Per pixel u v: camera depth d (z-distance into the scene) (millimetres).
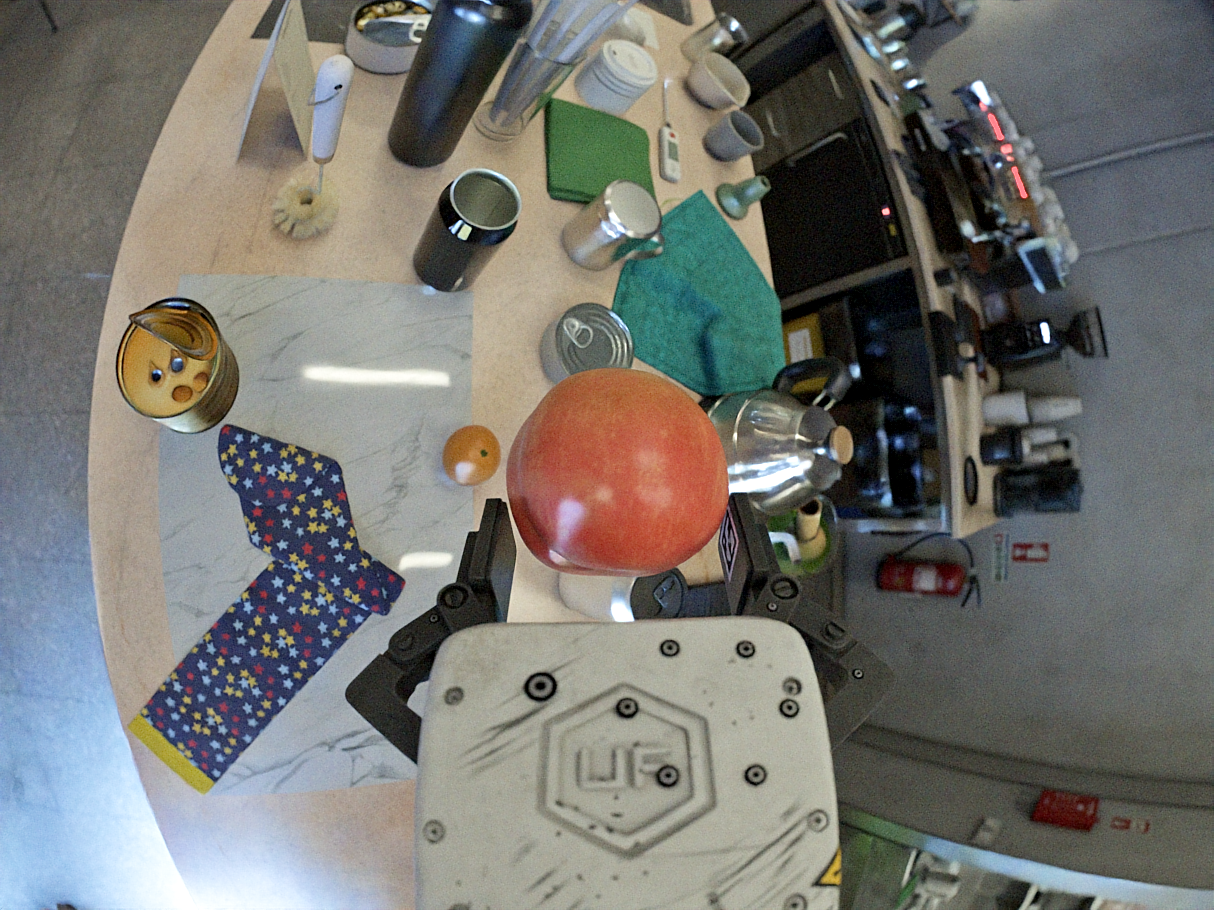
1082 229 1205
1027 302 1508
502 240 350
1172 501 975
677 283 547
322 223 353
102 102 710
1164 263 909
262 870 278
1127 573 1134
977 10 1262
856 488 1557
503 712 105
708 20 700
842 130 1463
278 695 321
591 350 469
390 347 398
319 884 305
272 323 342
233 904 249
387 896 338
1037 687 1417
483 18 238
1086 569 1302
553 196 487
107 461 260
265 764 305
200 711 280
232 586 314
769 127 1776
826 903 67
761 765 93
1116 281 1125
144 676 259
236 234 322
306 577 347
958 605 1819
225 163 310
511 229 350
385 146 396
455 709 106
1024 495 1308
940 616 1894
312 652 342
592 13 368
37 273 680
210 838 259
